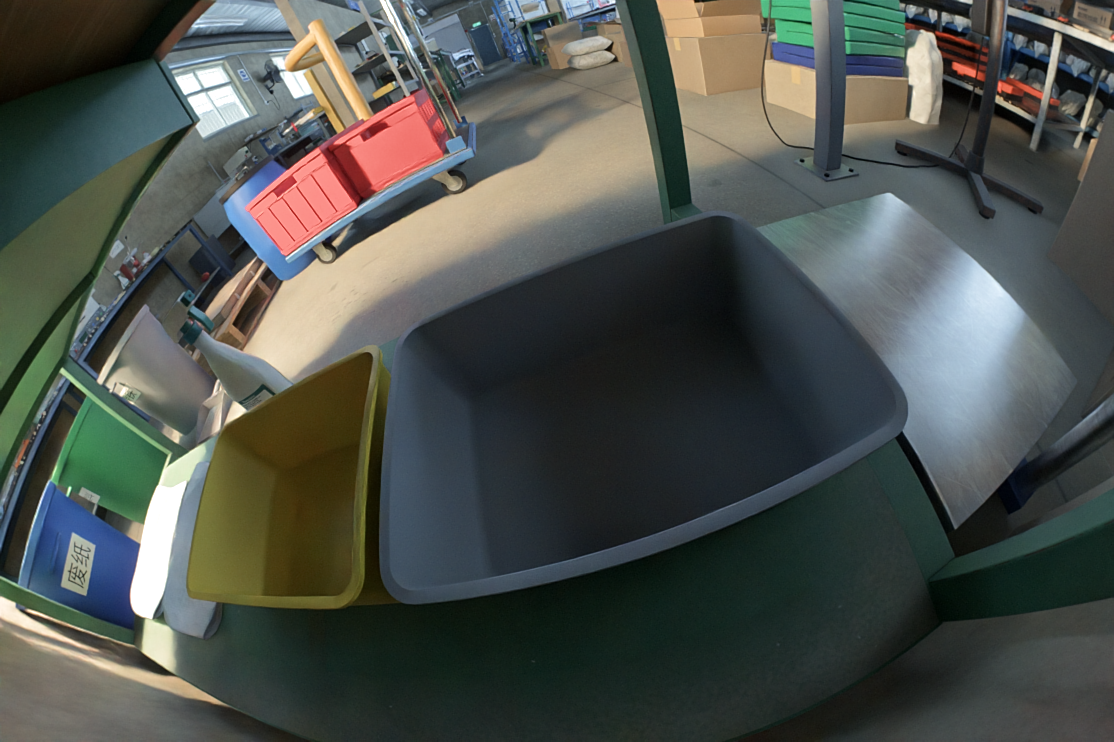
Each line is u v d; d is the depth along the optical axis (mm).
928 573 153
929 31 788
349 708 206
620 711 178
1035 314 298
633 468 289
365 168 1063
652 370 340
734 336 334
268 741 189
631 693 185
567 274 307
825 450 230
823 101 580
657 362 344
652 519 259
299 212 1046
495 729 185
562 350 365
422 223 1190
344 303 1020
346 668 234
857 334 179
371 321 884
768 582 204
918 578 153
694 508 254
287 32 4355
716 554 230
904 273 362
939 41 999
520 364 368
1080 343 207
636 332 366
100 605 254
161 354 845
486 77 5884
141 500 622
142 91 131
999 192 482
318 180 987
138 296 1870
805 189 698
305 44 976
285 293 1367
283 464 415
